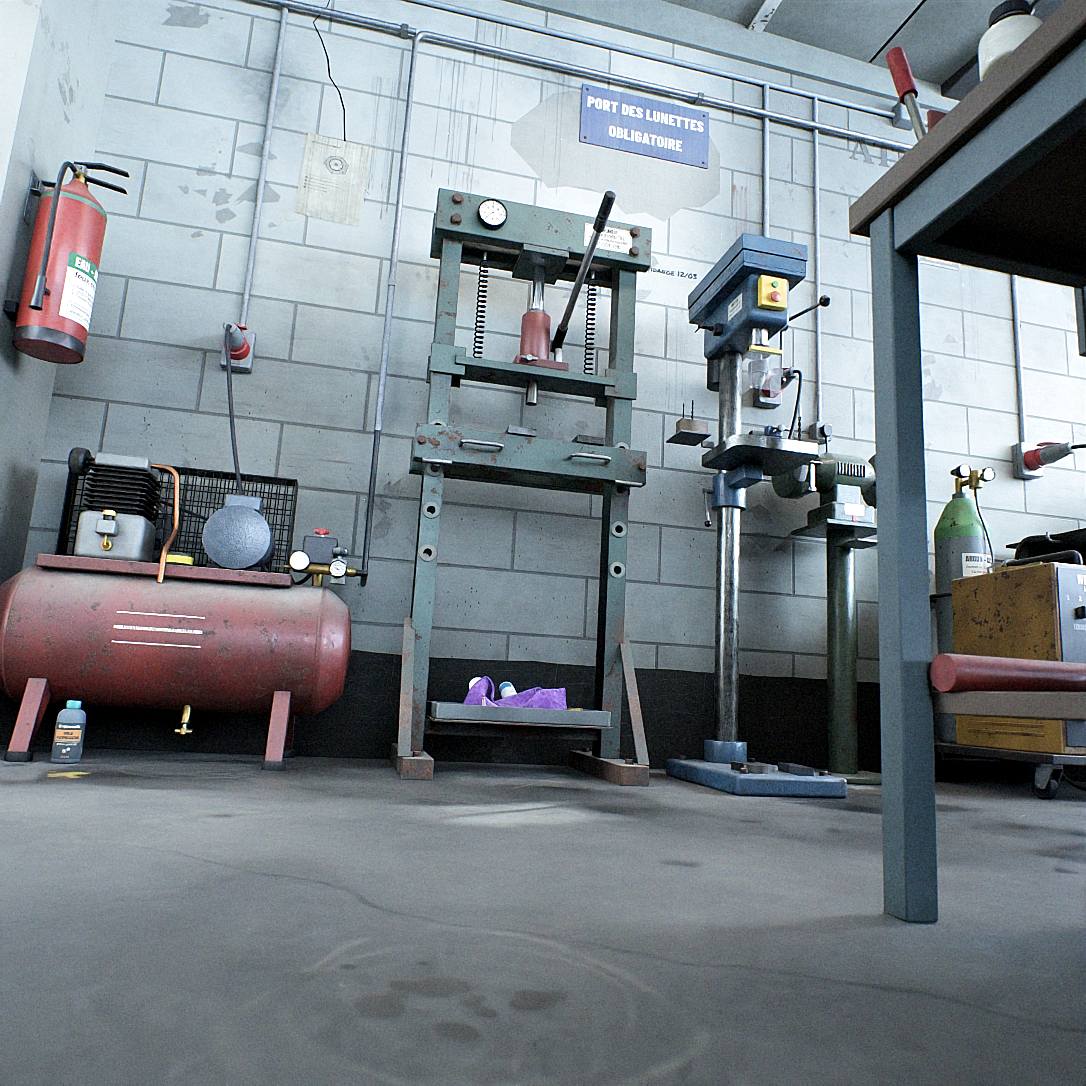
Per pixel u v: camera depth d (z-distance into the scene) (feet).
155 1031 1.588
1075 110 2.385
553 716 6.860
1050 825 5.484
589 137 9.557
